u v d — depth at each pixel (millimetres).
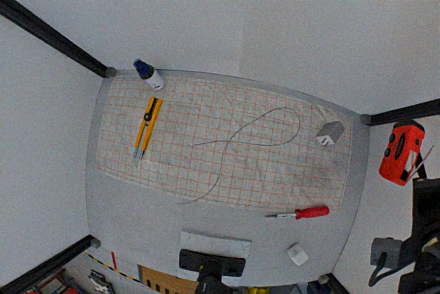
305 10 120
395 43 88
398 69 124
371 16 79
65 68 203
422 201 70
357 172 351
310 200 346
